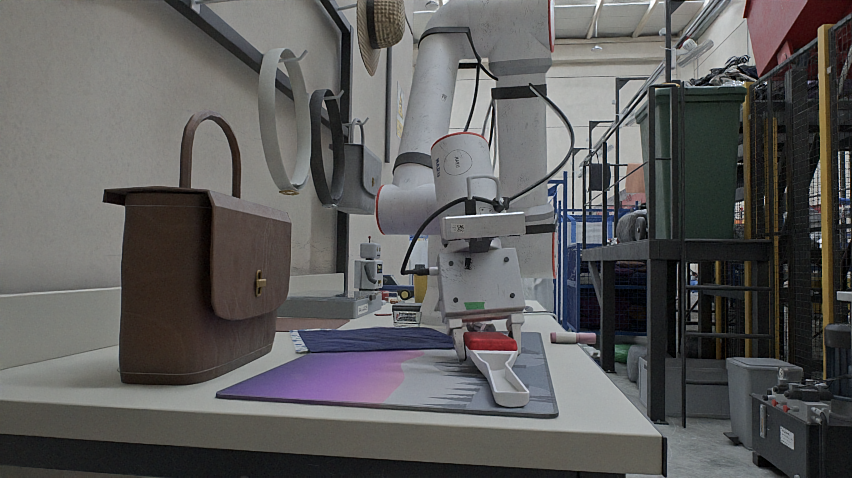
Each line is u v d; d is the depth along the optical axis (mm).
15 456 499
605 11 20369
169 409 467
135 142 888
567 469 423
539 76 1019
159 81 948
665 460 413
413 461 453
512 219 634
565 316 5484
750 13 4288
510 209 1075
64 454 492
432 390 533
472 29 1000
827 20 3607
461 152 736
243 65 1256
